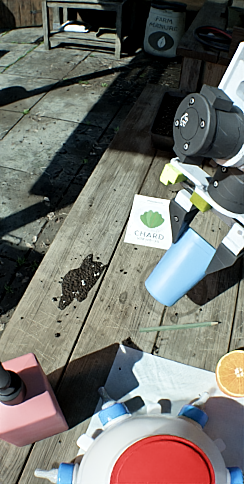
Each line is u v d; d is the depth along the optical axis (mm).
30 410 329
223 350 516
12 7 3431
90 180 744
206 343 523
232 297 577
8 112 2367
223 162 326
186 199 405
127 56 3087
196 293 580
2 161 2009
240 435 427
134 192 726
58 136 2184
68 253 621
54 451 408
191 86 1129
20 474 386
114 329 533
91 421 438
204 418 412
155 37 2932
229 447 416
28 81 2696
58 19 3290
